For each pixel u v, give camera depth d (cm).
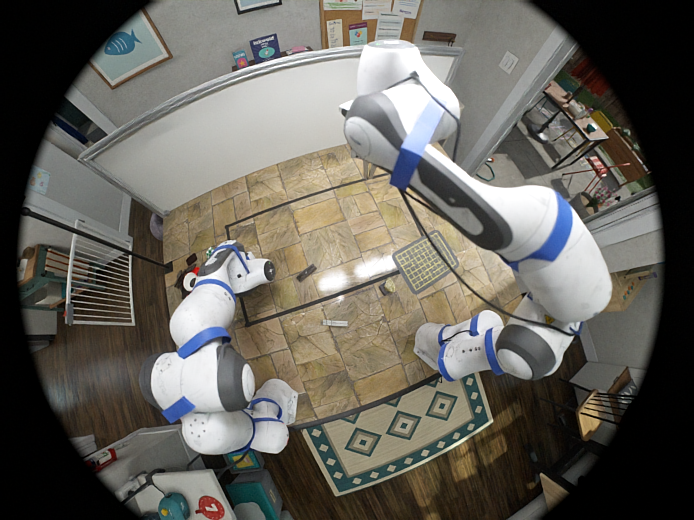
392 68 21.2
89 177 145.1
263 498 109.0
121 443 107.3
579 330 19.5
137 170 68.7
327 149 112.9
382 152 22.3
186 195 100.0
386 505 126.1
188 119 62.3
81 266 147.0
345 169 108.9
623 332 115.5
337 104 85.2
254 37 78.8
